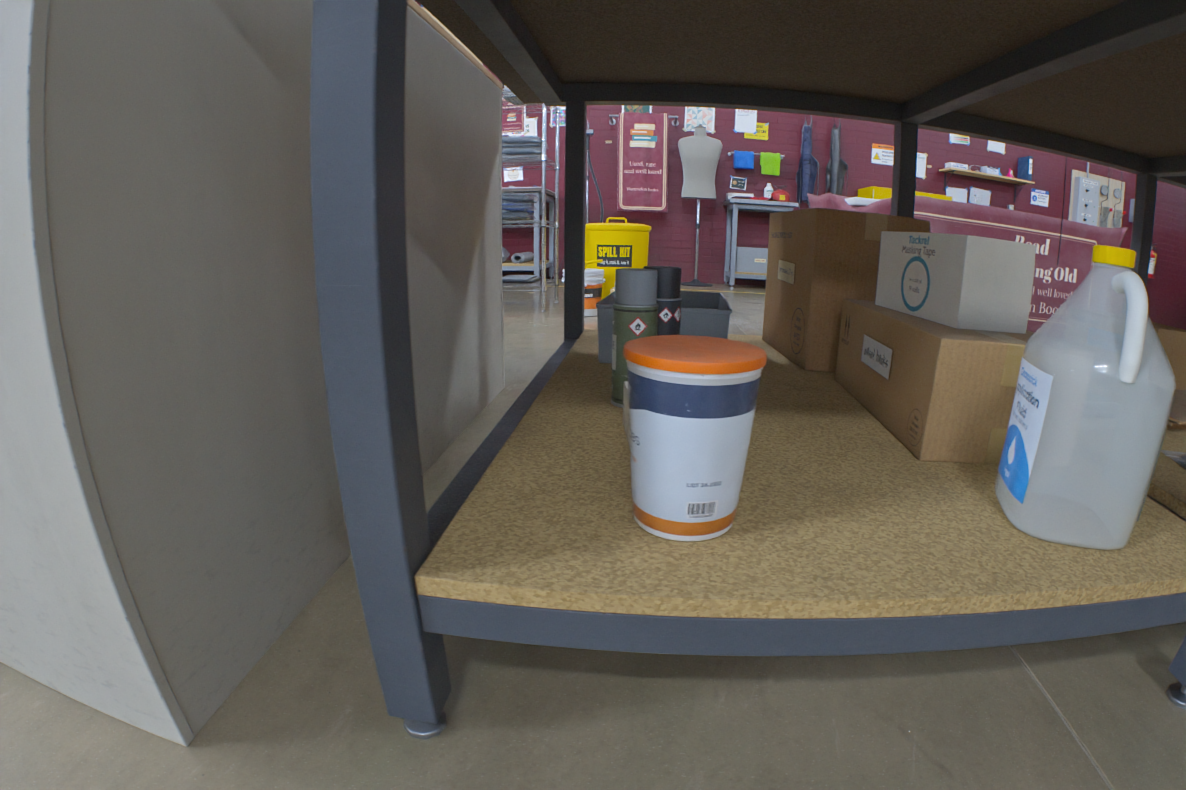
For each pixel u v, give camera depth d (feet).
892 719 1.626
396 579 1.379
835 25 2.675
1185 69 1.905
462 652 2.004
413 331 3.317
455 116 3.685
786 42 3.062
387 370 1.224
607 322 3.660
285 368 2.051
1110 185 15.948
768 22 2.768
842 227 3.346
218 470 1.673
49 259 0.974
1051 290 8.924
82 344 1.108
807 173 17.072
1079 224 8.379
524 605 1.376
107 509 1.200
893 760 1.461
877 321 2.694
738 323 10.091
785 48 3.175
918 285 2.565
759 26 2.846
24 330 0.993
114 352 1.218
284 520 2.062
